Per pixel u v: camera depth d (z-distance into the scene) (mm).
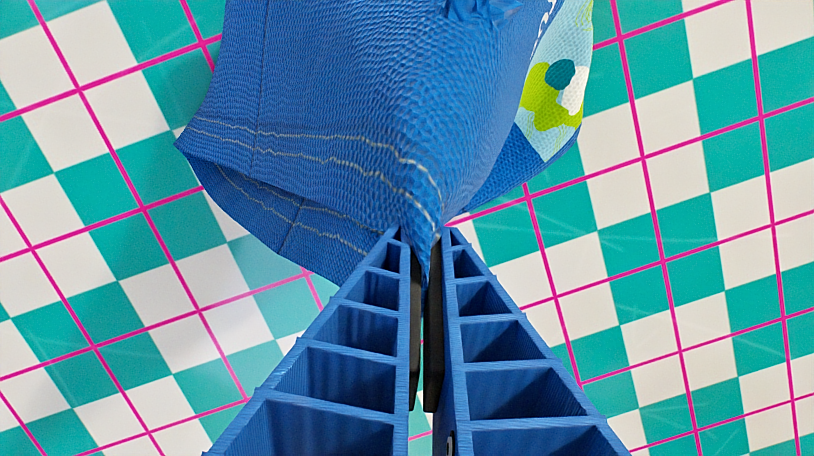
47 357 327
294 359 70
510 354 84
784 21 287
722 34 288
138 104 282
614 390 360
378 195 111
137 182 295
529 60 212
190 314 323
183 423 349
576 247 324
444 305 85
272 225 192
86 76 276
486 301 90
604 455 64
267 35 206
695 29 286
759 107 302
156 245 308
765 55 293
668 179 313
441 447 74
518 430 64
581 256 326
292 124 177
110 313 320
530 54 208
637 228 322
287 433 68
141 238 306
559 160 305
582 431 66
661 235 325
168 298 319
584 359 351
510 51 156
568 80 262
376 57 135
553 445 67
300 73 177
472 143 119
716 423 375
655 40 287
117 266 311
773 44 291
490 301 88
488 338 82
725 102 300
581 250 325
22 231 300
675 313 343
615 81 293
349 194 125
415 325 83
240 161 224
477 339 82
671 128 303
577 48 250
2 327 319
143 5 266
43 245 304
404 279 86
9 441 345
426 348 86
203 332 328
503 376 73
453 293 85
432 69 121
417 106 113
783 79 298
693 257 331
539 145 283
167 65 276
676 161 310
